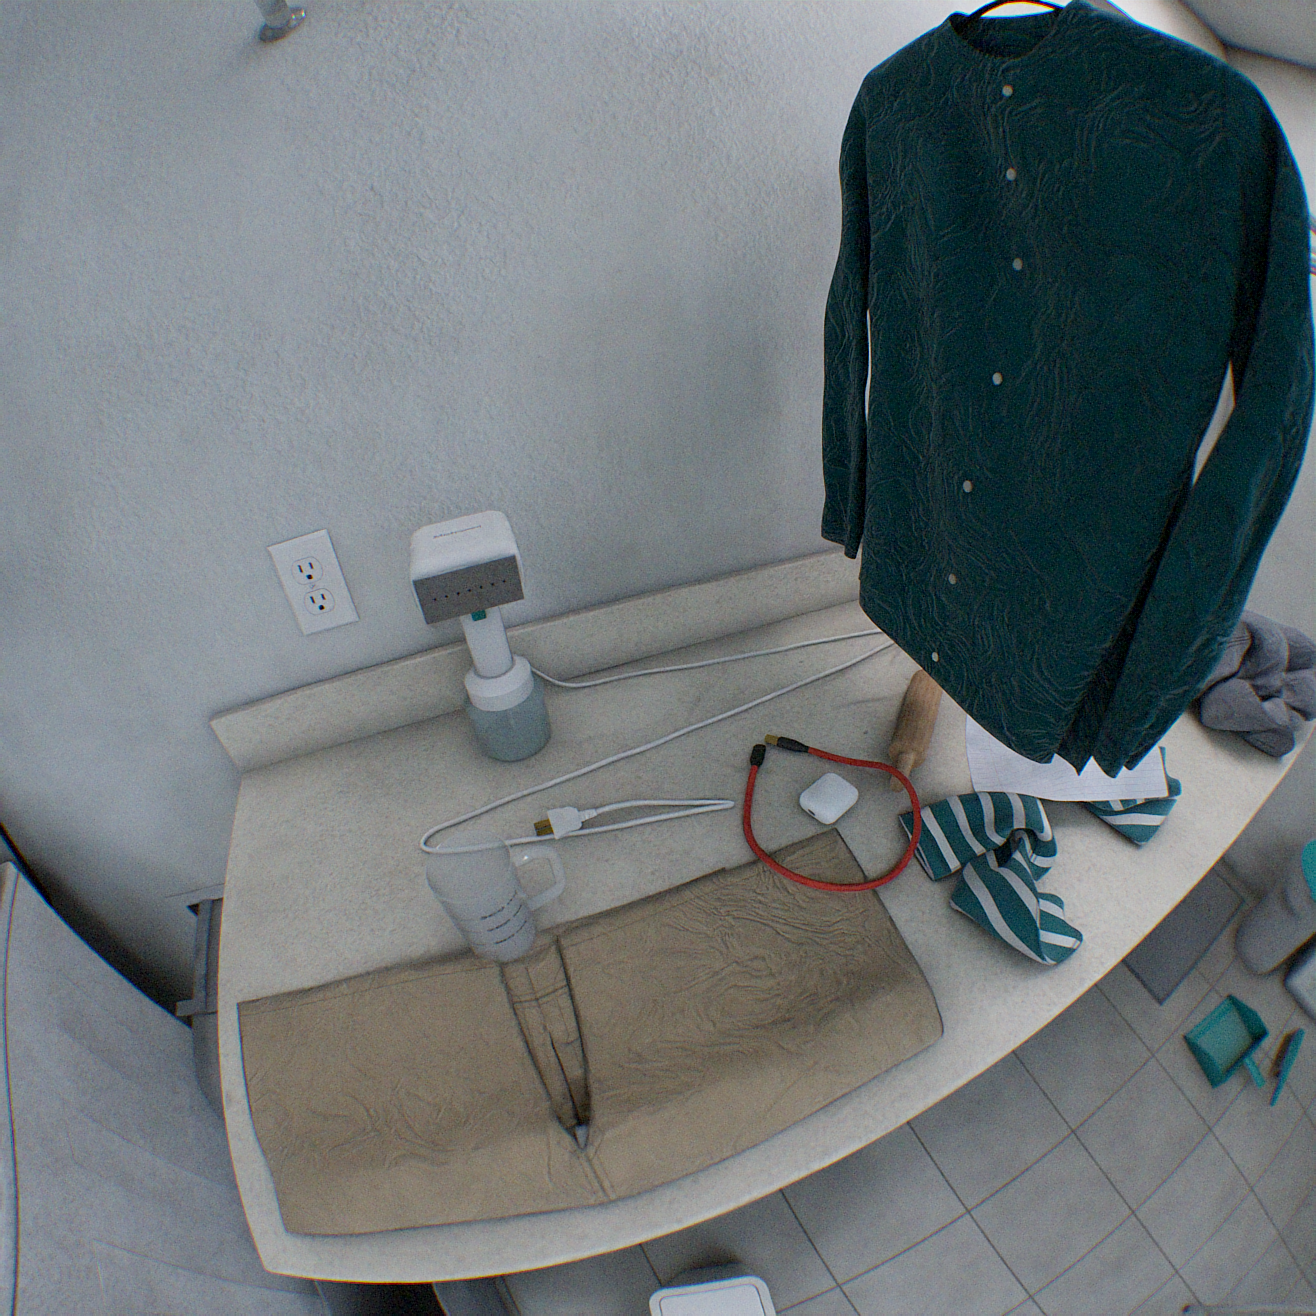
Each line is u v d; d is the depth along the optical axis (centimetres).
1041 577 42.6
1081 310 31.0
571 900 50.3
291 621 55.8
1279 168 12.2
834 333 56.6
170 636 49.0
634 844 55.3
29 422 26.9
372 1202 24.8
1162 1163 76.2
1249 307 21.1
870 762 60.0
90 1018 38.8
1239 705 57.9
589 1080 36.0
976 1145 92.7
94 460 35.0
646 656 78.2
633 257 50.5
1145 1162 78.2
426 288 44.3
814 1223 83.1
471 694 59.1
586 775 62.3
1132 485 32.2
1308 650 59.9
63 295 22.3
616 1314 65.8
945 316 42.1
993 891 45.5
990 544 46.3
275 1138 27.7
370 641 61.6
